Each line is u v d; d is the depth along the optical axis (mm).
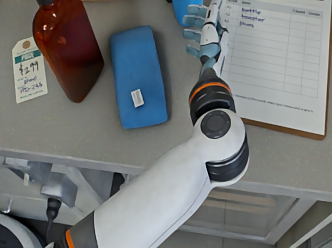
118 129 637
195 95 481
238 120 427
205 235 1453
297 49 662
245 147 427
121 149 623
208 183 437
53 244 403
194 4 649
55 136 641
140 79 636
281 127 611
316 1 697
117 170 636
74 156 625
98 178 1368
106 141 630
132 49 655
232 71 656
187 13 663
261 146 605
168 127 631
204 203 1203
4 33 734
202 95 471
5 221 1268
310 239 1416
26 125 654
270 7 700
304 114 615
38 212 1264
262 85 641
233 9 705
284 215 994
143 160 612
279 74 646
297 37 671
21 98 674
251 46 672
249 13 699
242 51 669
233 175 433
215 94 459
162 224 398
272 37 675
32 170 711
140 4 734
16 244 1236
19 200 1139
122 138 630
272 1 705
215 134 414
